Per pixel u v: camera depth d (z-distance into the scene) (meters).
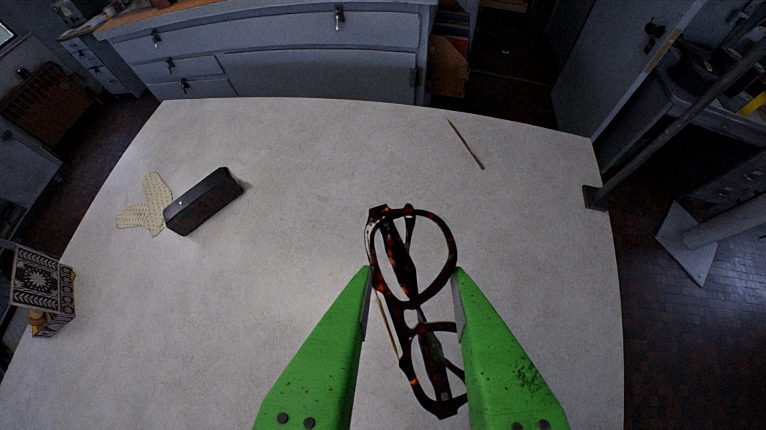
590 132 1.213
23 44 1.356
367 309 0.147
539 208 0.519
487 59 2.033
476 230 0.505
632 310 1.068
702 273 1.091
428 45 0.846
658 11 0.688
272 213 0.543
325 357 0.106
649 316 1.041
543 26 2.262
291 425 0.077
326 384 0.094
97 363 0.389
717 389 0.814
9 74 1.321
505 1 1.569
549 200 0.527
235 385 0.386
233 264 0.493
